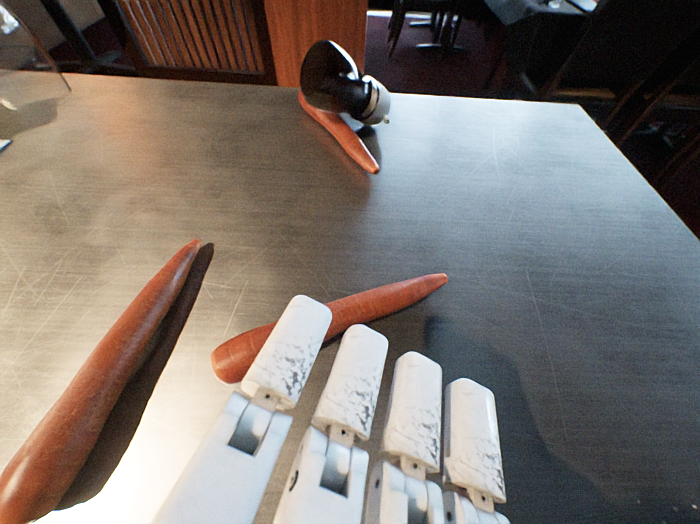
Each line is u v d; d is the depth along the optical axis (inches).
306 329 2.83
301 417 6.18
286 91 14.65
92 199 9.60
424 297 8.06
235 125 12.60
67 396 5.27
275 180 10.62
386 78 95.99
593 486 5.74
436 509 2.24
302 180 10.70
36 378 6.36
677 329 7.87
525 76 58.19
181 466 5.59
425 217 9.89
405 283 7.52
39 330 6.98
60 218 9.05
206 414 6.12
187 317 7.36
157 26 45.94
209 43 47.65
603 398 6.72
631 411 6.59
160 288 6.95
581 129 13.92
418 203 10.29
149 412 6.09
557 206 10.57
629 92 51.72
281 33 40.21
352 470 2.18
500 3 57.22
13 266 7.97
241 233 9.07
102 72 58.52
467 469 2.63
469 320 7.71
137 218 9.21
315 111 12.34
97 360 5.68
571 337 7.58
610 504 5.58
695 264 9.27
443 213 10.05
